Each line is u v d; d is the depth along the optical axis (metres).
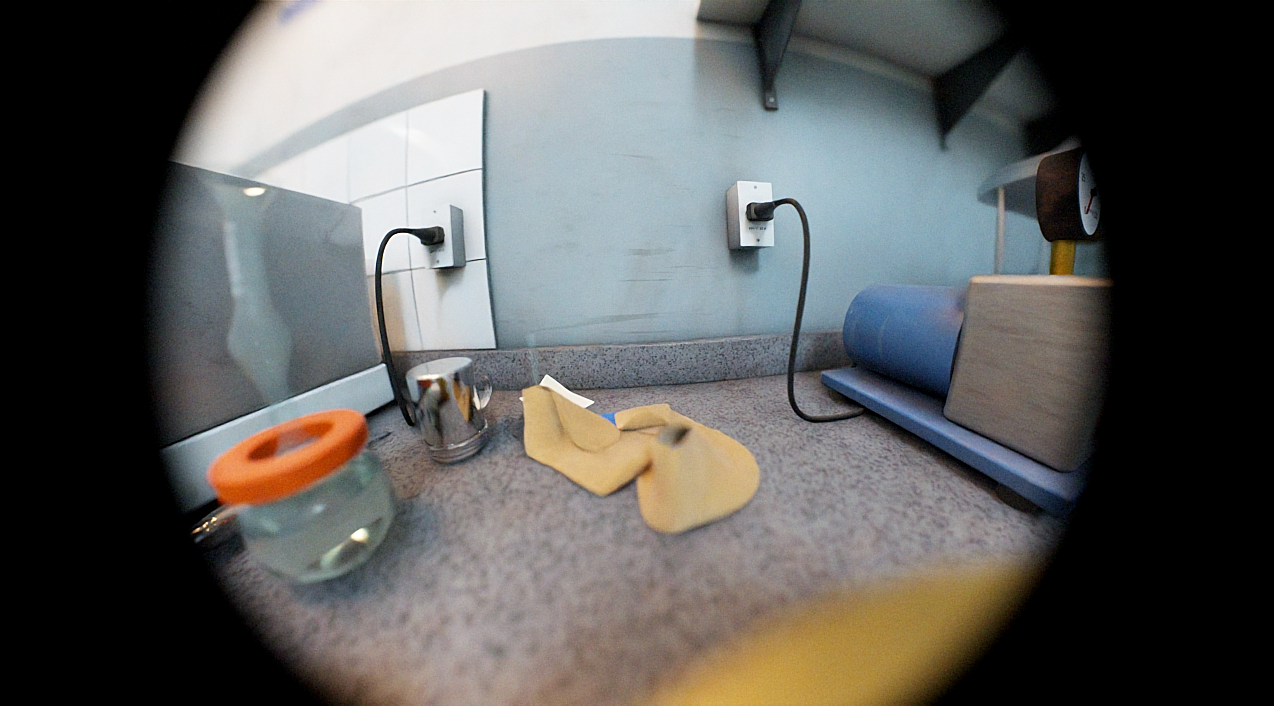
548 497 0.171
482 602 0.092
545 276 0.372
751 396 0.319
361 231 0.257
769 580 0.099
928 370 0.172
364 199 0.335
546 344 0.390
